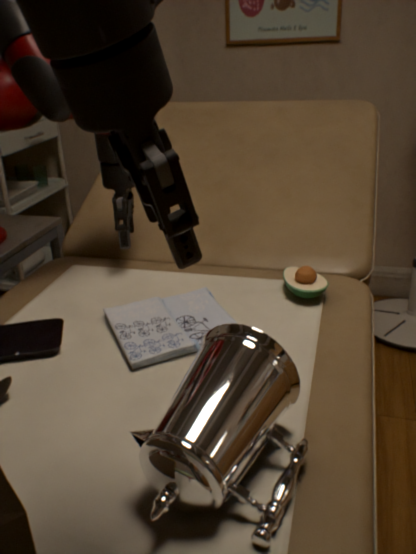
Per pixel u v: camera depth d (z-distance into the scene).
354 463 0.598
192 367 0.597
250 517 0.536
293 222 1.155
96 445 0.641
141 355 0.781
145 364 0.784
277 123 1.405
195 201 1.252
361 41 2.050
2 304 0.992
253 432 0.544
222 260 1.117
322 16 2.047
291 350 0.806
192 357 0.802
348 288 0.983
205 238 1.165
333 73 2.122
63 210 2.726
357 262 1.056
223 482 0.502
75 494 0.575
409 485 1.440
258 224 1.168
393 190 2.238
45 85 0.871
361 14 2.014
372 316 0.931
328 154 1.288
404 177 2.205
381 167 2.215
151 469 0.514
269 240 1.131
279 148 1.334
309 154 1.299
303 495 0.559
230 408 0.536
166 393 0.726
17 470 0.611
